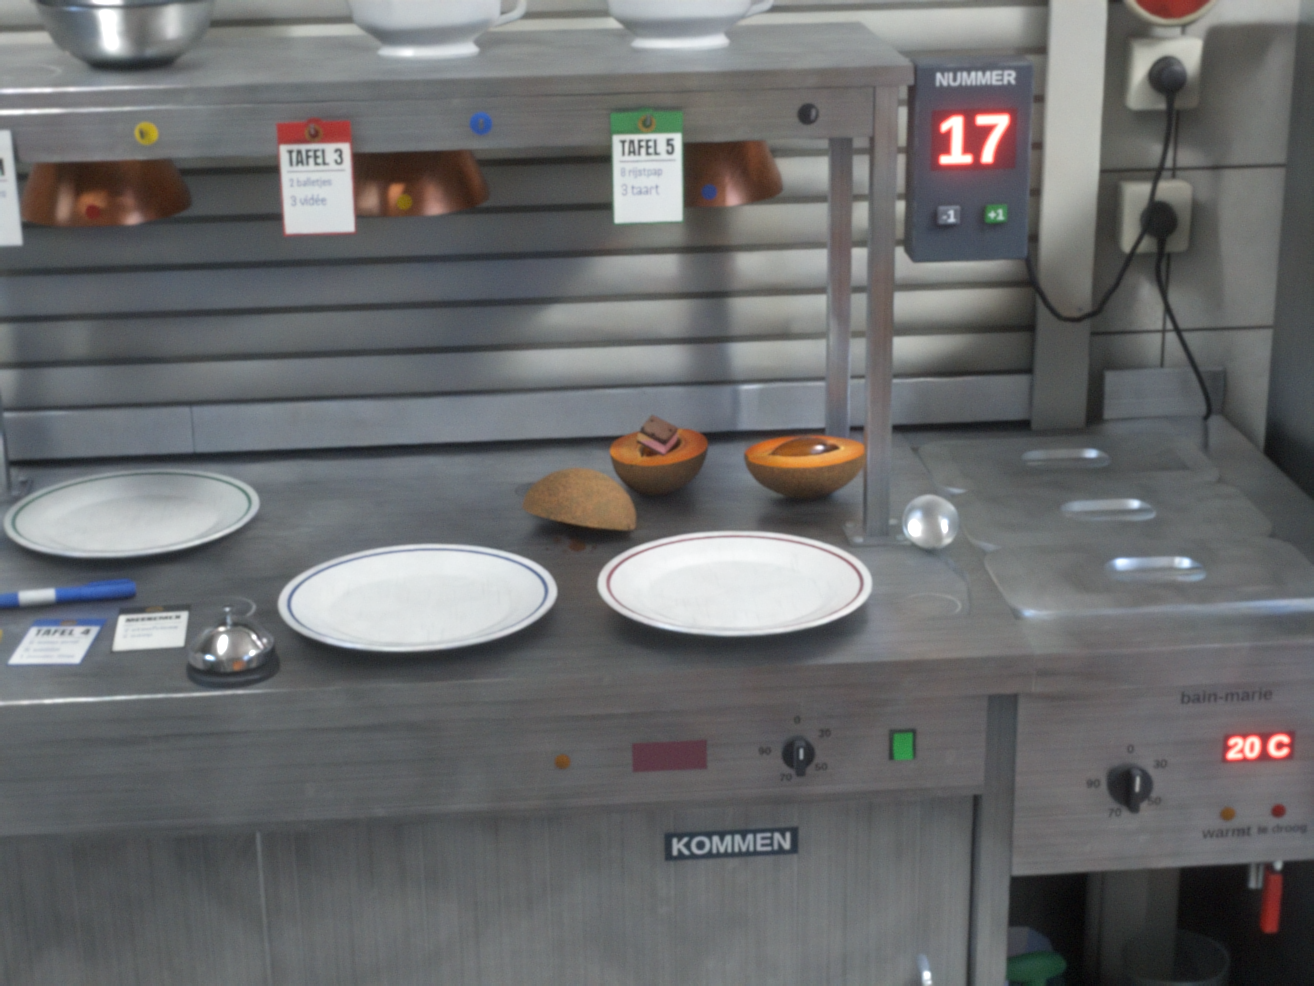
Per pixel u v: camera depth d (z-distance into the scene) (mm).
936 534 2393
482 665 2114
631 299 2681
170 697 2062
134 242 2602
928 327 2722
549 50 2351
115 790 2093
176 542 2386
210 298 2632
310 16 2539
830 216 2556
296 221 2211
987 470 2591
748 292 2690
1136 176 2722
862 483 2579
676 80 2215
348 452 2709
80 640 2179
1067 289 2693
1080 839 2198
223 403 2680
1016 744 2160
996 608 2227
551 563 2357
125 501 2529
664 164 2224
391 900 2190
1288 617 2196
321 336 2658
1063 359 2722
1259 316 2795
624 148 2215
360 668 2112
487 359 2686
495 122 2214
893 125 2262
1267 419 2757
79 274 2614
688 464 2510
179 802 2102
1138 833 2201
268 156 2583
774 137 2243
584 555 2378
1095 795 2183
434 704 2087
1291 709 2170
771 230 2662
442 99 2203
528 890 2199
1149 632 2166
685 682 2102
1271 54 2687
